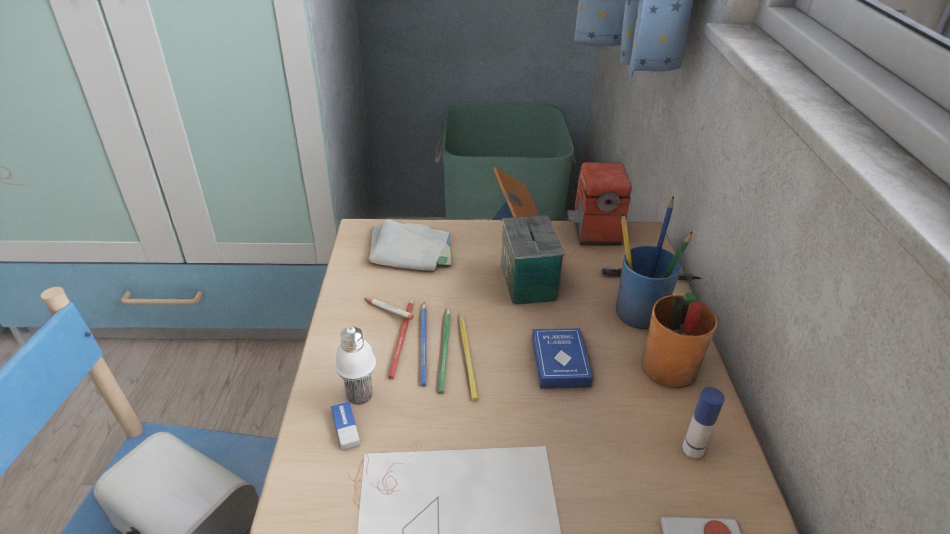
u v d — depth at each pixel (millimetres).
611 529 658
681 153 1112
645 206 1332
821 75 756
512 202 1363
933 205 531
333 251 1039
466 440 744
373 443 738
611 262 1027
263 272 1556
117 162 1363
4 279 1562
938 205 531
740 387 868
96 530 938
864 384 599
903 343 547
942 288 470
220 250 1508
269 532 649
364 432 750
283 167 1380
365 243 1057
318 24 1271
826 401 662
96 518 954
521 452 730
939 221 512
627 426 764
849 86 701
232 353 1719
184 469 909
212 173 1387
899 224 517
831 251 655
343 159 1543
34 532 1304
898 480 552
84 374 938
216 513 866
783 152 756
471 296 953
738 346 875
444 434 750
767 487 701
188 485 889
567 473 711
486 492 688
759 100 818
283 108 1297
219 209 1444
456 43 1796
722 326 930
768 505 683
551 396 800
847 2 768
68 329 905
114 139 1330
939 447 504
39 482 1396
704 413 684
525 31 1778
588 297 956
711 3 982
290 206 1441
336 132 1457
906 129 609
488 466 715
